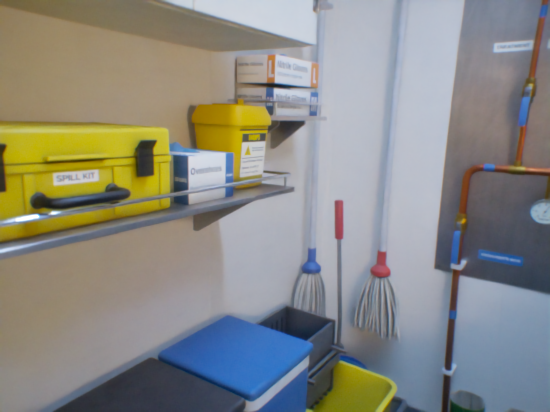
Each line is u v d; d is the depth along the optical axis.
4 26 0.777
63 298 0.921
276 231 1.536
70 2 0.704
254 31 0.873
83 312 0.962
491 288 1.513
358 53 1.643
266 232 1.486
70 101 0.879
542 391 1.483
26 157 0.601
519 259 1.454
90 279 0.964
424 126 1.553
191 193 0.823
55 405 0.943
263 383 0.976
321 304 1.647
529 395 1.504
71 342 0.950
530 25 1.359
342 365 1.475
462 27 1.451
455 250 1.458
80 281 0.946
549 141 1.370
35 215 0.599
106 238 0.982
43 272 0.880
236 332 1.186
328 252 1.821
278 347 1.118
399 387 1.739
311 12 0.993
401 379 1.729
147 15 0.762
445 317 1.607
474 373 1.583
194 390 0.944
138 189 0.752
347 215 1.753
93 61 0.908
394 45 1.572
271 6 0.874
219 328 1.205
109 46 0.933
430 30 1.505
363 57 1.635
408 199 1.616
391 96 1.543
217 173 0.912
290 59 1.235
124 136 0.717
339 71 1.691
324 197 1.795
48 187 0.629
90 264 0.959
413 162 1.589
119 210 0.723
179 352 1.084
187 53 1.105
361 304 1.675
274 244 1.536
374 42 1.607
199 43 1.045
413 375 1.701
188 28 0.860
